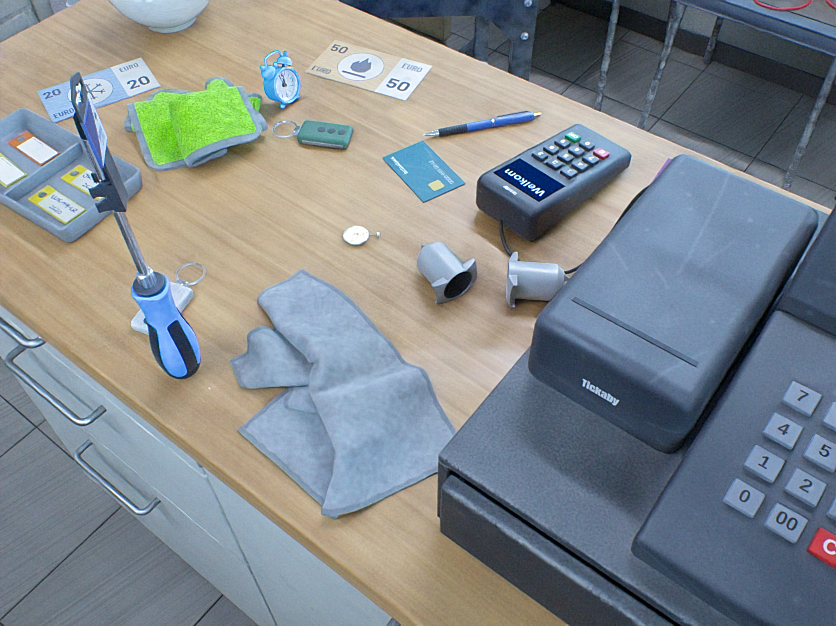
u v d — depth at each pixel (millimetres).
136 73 999
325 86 979
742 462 496
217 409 691
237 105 896
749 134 2376
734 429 507
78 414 1147
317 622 1005
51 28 1068
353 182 870
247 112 897
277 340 720
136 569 1577
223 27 1063
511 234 817
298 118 940
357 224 829
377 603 610
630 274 549
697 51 2623
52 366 1026
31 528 1634
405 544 613
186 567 1578
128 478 1244
